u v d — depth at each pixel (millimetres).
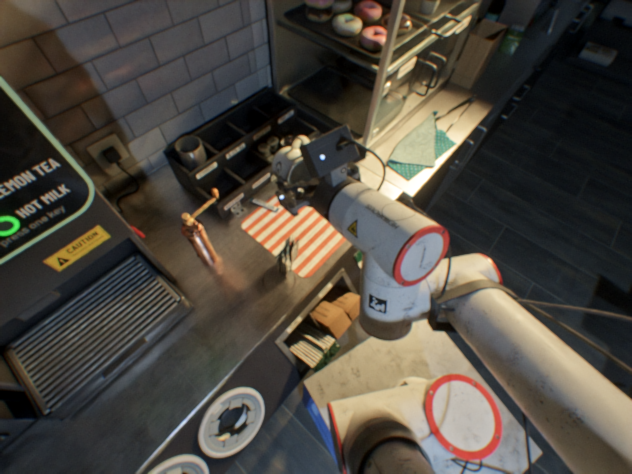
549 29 1542
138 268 790
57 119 717
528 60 1426
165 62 831
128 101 815
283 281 811
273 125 995
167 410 649
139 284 768
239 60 1007
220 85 1008
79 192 396
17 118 305
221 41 920
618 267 1942
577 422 243
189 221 674
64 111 722
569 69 3149
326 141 386
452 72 1287
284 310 770
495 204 2185
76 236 449
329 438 1241
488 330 332
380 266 347
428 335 737
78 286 691
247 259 843
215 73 967
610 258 1975
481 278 390
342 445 443
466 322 360
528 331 310
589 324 1742
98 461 601
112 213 473
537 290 1844
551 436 260
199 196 910
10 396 621
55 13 609
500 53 1453
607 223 2122
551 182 2312
